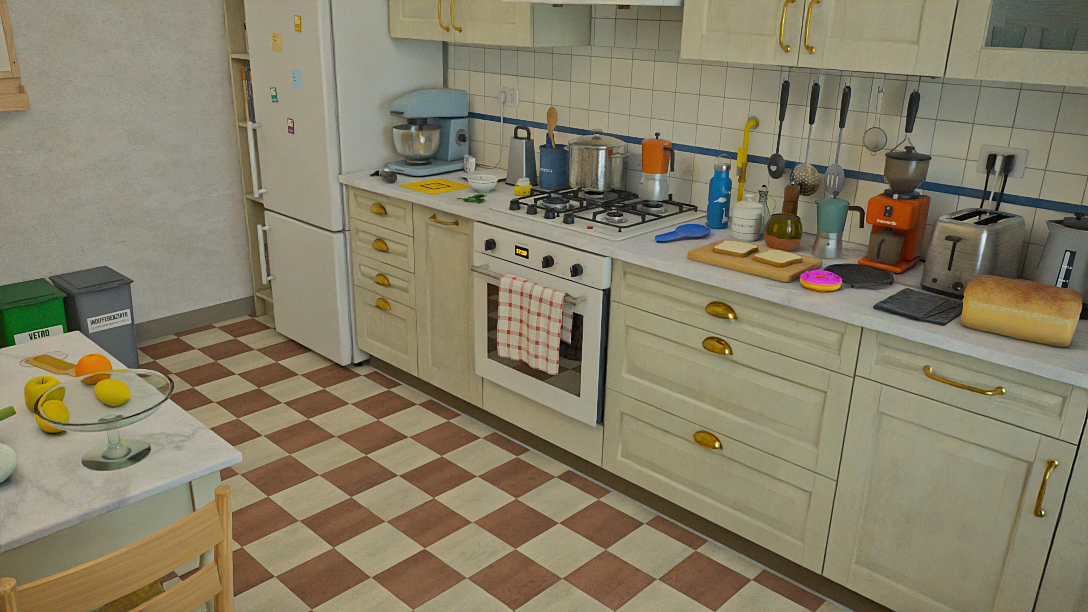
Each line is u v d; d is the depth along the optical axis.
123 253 3.950
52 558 1.493
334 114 3.436
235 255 4.360
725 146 2.885
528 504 2.861
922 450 2.053
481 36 3.128
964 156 2.361
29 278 3.688
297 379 3.755
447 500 2.875
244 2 3.640
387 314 3.574
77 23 3.569
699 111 2.924
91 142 3.727
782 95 2.627
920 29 2.063
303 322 3.953
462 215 2.999
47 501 1.492
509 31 3.023
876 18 2.128
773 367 2.292
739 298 2.315
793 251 2.544
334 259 3.626
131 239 3.960
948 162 2.394
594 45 3.175
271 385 3.692
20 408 1.820
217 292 4.341
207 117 4.071
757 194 2.843
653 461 2.688
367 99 3.529
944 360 1.963
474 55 3.642
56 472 1.582
